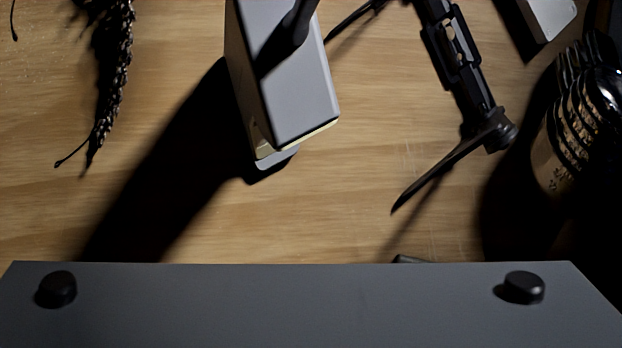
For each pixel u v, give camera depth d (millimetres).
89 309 60
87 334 56
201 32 439
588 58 538
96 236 402
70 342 53
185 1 431
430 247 539
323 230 494
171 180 433
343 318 71
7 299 56
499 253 570
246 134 452
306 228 487
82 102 392
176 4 427
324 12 487
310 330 67
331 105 305
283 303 71
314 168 489
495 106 545
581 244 613
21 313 55
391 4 514
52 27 373
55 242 384
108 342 56
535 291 82
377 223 516
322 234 494
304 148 484
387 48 514
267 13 287
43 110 374
